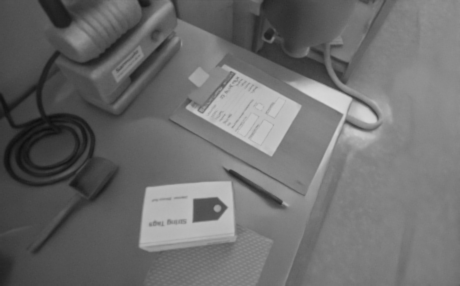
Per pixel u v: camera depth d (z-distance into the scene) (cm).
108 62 47.9
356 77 193.9
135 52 52.5
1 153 49.7
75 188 47.4
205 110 60.6
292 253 50.3
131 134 55.6
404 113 185.9
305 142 61.3
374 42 214.8
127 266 45.0
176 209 43.8
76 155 51.2
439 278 138.5
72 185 47.6
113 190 50.1
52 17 39.2
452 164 172.9
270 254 49.6
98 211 48.0
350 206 148.3
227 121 60.3
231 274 47.0
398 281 134.5
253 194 54.1
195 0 102.0
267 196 53.7
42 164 50.1
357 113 178.9
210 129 58.8
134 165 52.8
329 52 157.5
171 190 45.0
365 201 151.2
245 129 60.1
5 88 53.0
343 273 131.9
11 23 49.2
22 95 56.7
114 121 56.3
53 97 56.4
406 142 174.8
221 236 43.1
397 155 169.0
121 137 54.9
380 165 163.5
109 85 49.9
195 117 59.5
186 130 58.1
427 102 194.4
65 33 41.1
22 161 49.7
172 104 60.4
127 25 49.0
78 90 54.6
